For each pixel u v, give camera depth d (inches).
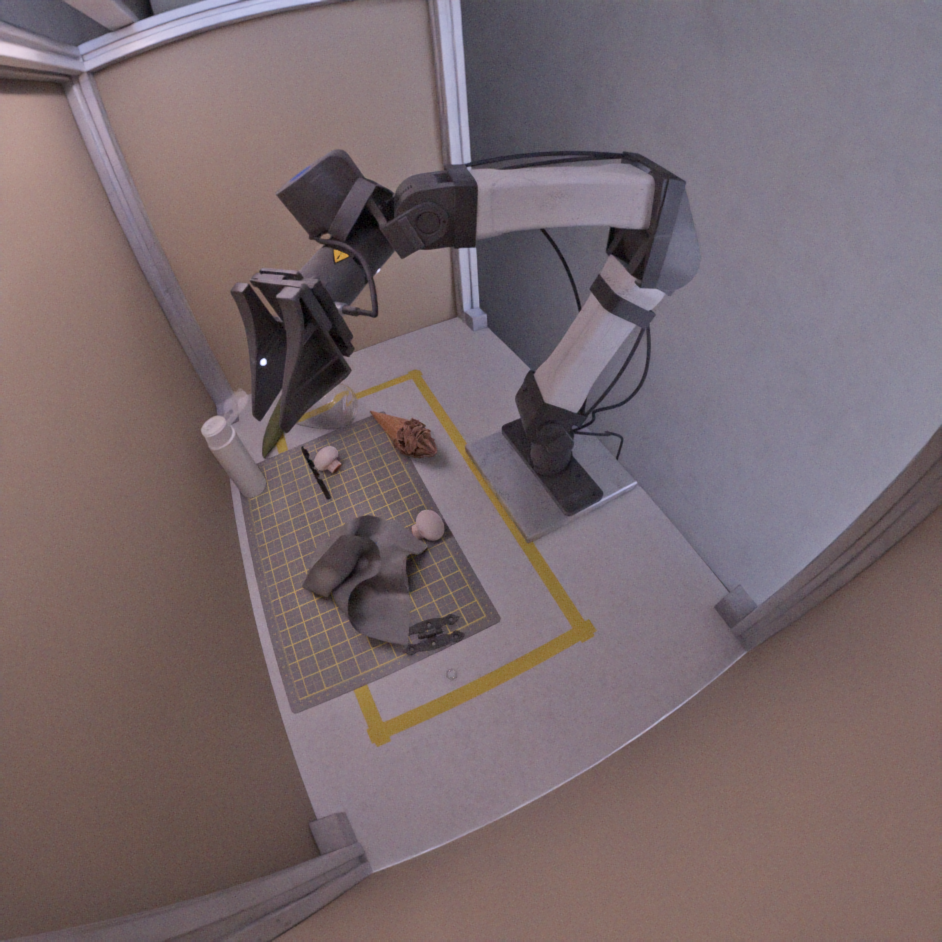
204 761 10.96
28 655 6.27
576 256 53.04
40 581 7.60
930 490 8.54
